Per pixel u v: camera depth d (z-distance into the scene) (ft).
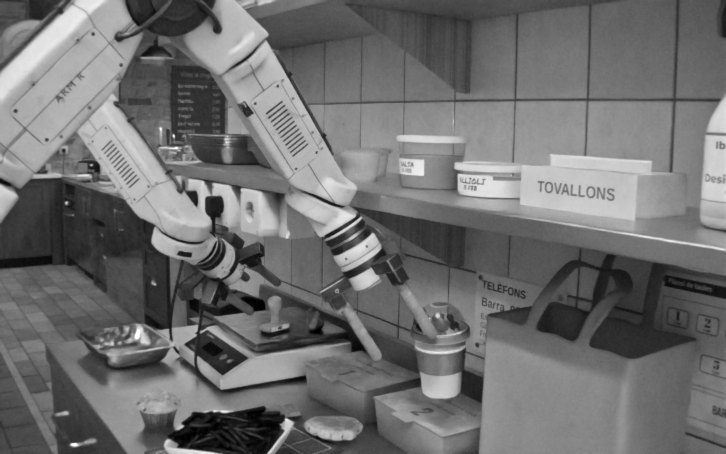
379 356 3.566
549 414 3.041
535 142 3.897
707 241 2.129
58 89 2.376
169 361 5.340
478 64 4.214
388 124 4.977
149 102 26.815
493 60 4.110
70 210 22.840
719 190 2.357
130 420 4.231
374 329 5.244
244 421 3.579
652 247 2.222
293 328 5.231
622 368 2.720
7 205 2.363
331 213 3.384
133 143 3.851
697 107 3.078
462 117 4.363
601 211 2.728
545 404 3.057
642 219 2.631
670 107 3.195
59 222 23.773
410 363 4.836
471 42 4.248
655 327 3.320
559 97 3.738
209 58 2.701
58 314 17.710
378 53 5.015
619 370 2.734
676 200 2.744
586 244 2.441
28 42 2.425
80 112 2.463
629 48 3.350
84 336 5.521
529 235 2.656
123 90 26.194
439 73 4.127
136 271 17.100
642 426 2.801
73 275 22.334
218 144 5.418
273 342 4.897
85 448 4.741
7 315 17.437
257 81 2.889
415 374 4.512
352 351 5.415
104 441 4.193
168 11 2.457
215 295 4.195
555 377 3.004
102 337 5.612
